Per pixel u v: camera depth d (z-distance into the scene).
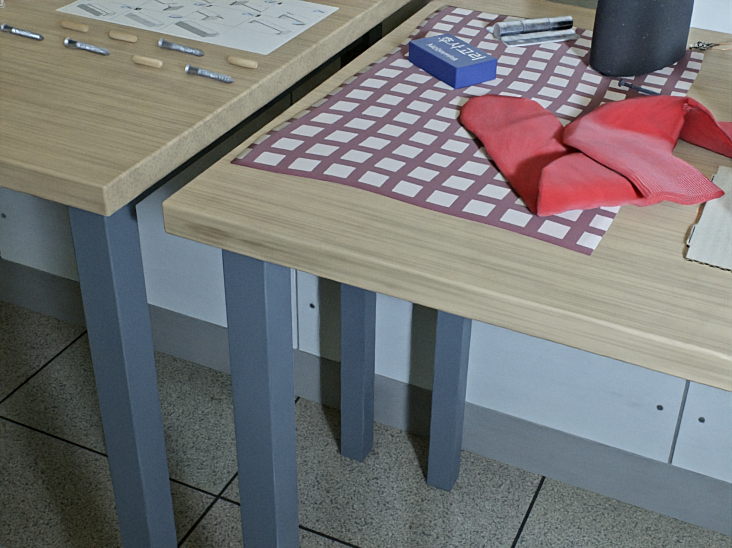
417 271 0.692
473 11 1.148
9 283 1.890
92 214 0.832
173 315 1.756
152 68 0.967
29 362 1.773
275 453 0.890
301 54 1.018
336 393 1.692
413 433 1.667
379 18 1.176
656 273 0.704
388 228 0.738
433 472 1.552
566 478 1.584
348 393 1.542
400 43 1.056
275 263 0.738
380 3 1.168
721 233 0.750
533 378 1.520
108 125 0.858
